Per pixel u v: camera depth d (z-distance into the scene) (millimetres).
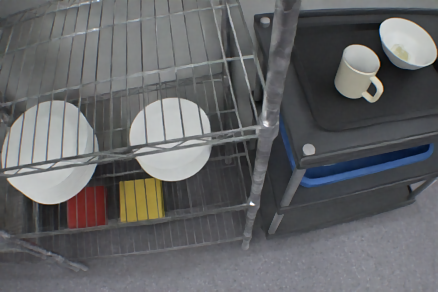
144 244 1410
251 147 1425
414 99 731
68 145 826
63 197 822
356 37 819
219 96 1187
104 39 854
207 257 1385
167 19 841
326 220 1295
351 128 701
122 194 1225
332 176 877
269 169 1020
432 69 775
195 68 1035
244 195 1506
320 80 754
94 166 870
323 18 853
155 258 1383
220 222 1453
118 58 929
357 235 1408
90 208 1200
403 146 687
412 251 1358
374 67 682
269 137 531
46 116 867
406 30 783
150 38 888
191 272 1356
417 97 734
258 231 1432
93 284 1325
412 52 787
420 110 697
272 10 873
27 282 1313
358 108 720
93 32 822
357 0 871
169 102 887
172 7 809
